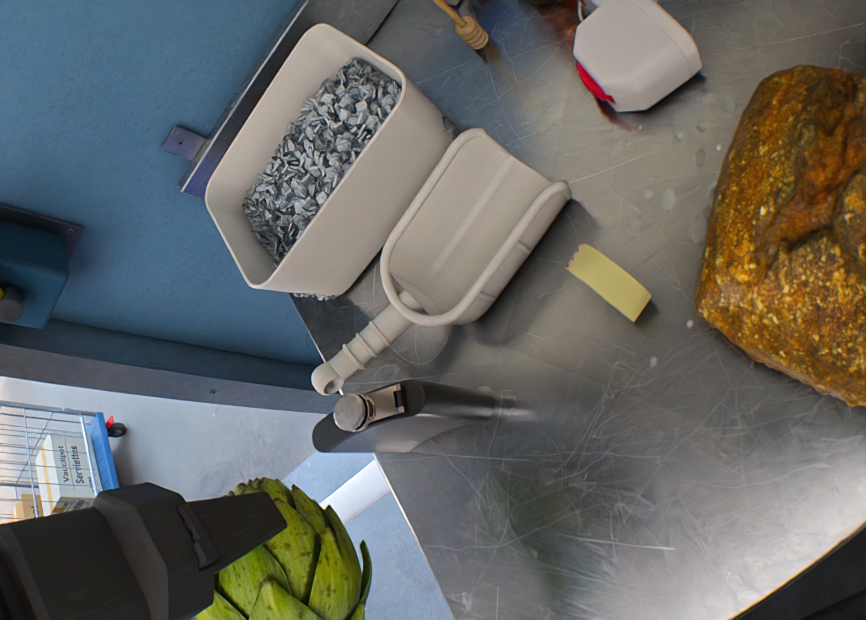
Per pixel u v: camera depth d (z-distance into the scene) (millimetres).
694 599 205
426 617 1174
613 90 273
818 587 427
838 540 148
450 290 390
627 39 259
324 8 474
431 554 358
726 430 216
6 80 447
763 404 201
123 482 2568
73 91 480
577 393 299
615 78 266
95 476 2396
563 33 336
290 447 1705
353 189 387
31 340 632
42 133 500
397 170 392
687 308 248
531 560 296
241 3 468
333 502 1508
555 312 322
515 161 361
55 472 2292
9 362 625
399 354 424
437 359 394
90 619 148
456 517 350
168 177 590
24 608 147
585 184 315
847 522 146
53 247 564
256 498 231
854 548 398
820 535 157
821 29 175
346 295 483
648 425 256
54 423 3524
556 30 341
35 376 658
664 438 246
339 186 380
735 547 195
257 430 1849
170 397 785
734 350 220
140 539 167
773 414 195
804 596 441
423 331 409
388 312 373
